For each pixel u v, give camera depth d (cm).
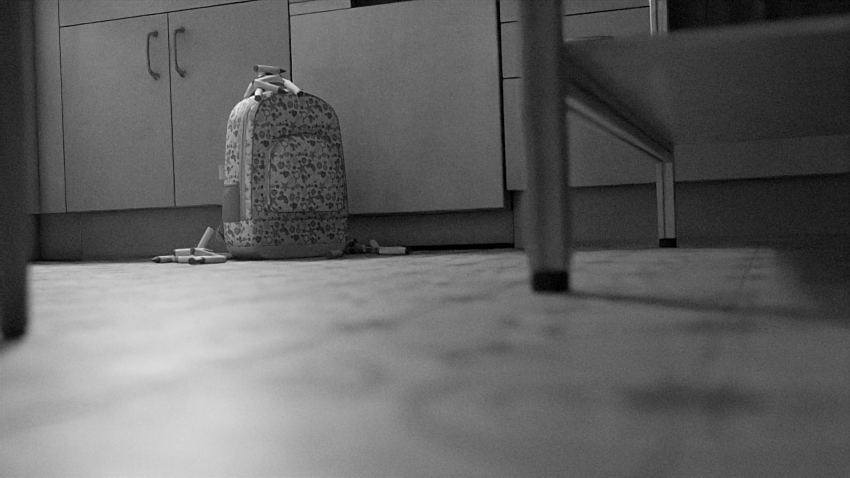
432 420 31.3
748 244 205.2
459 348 49.4
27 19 293.7
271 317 71.6
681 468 24.1
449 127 248.2
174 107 278.4
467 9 245.8
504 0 243.0
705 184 233.0
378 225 264.9
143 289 116.8
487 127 244.6
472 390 36.7
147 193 282.4
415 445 27.8
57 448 29.1
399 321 65.0
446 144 248.6
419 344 51.8
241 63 270.2
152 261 250.9
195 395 37.9
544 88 85.4
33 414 35.0
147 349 54.1
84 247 298.9
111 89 286.1
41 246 304.9
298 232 232.6
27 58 293.2
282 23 265.4
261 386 39.7
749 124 161.6
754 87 114.8
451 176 248.3
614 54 88.4
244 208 225.9
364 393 37.0
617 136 137.0
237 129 229.0
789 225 226.5
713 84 111.0
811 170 218.5
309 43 261.8
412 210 252.4
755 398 33.0
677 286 87.9
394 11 252.8
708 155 226.4
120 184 285.7
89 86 288.9
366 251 244.9
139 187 283.3
